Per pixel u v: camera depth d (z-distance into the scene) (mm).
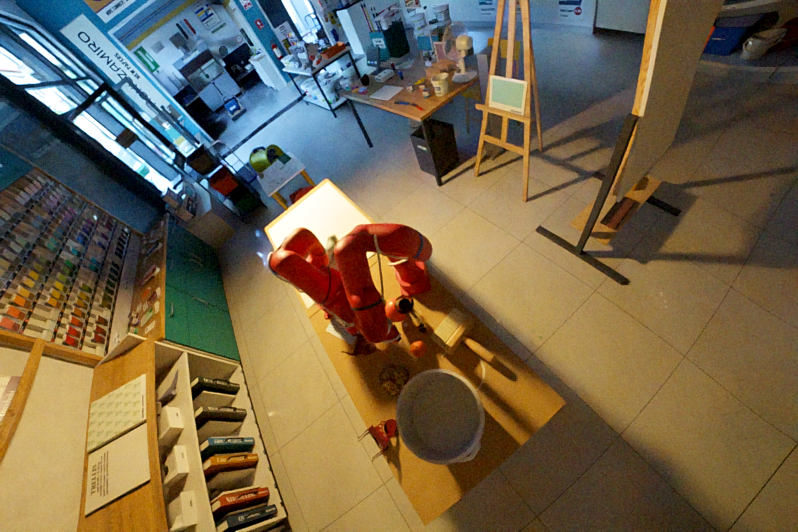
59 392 1089
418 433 720
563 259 1689
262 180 2827
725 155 1564
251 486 1547
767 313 1068
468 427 686
